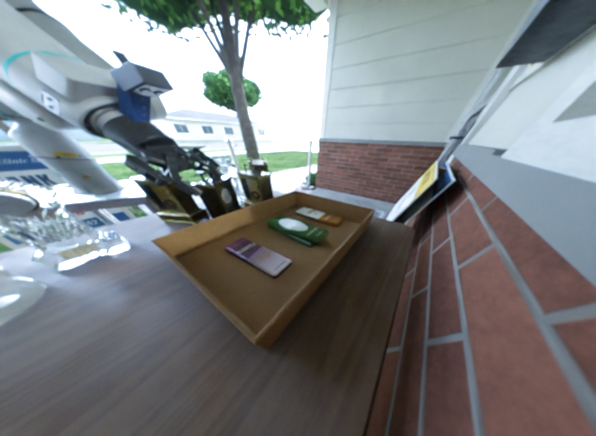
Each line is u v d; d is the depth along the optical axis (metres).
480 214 0.213
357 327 0.178
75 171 0.559
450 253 0.230
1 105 0.420
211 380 0.136
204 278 0.229
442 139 1.490
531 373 0.079
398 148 1.722
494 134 0.380
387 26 1.268
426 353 0.158
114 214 1.238
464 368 0.113
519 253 0.124
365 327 0.178
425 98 1.391
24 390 0.128
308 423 0.117
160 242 0.231
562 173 0.104
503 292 0.118
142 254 0.274
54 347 0.154
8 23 0.166
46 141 0.491
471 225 0.219
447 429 0.101
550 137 0.135
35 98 0.191
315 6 1.385
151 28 3.812
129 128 0.221
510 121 0.334
